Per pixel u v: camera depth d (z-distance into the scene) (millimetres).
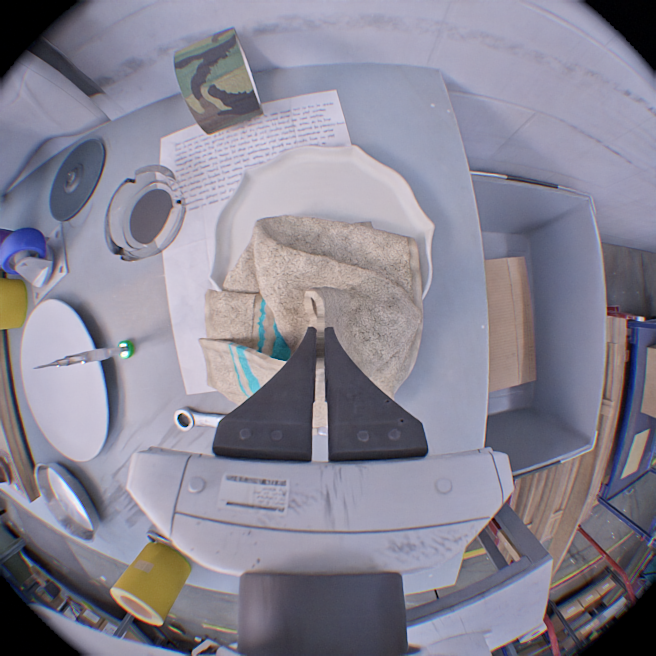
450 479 87
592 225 463
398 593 58
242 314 236
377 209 261
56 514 268
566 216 541
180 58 155
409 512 79
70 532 264
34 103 101
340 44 225
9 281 250
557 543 567
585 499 511
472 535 71
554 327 644
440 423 279
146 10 109
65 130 174
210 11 144
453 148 263
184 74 162
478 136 416
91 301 280
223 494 81
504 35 165
